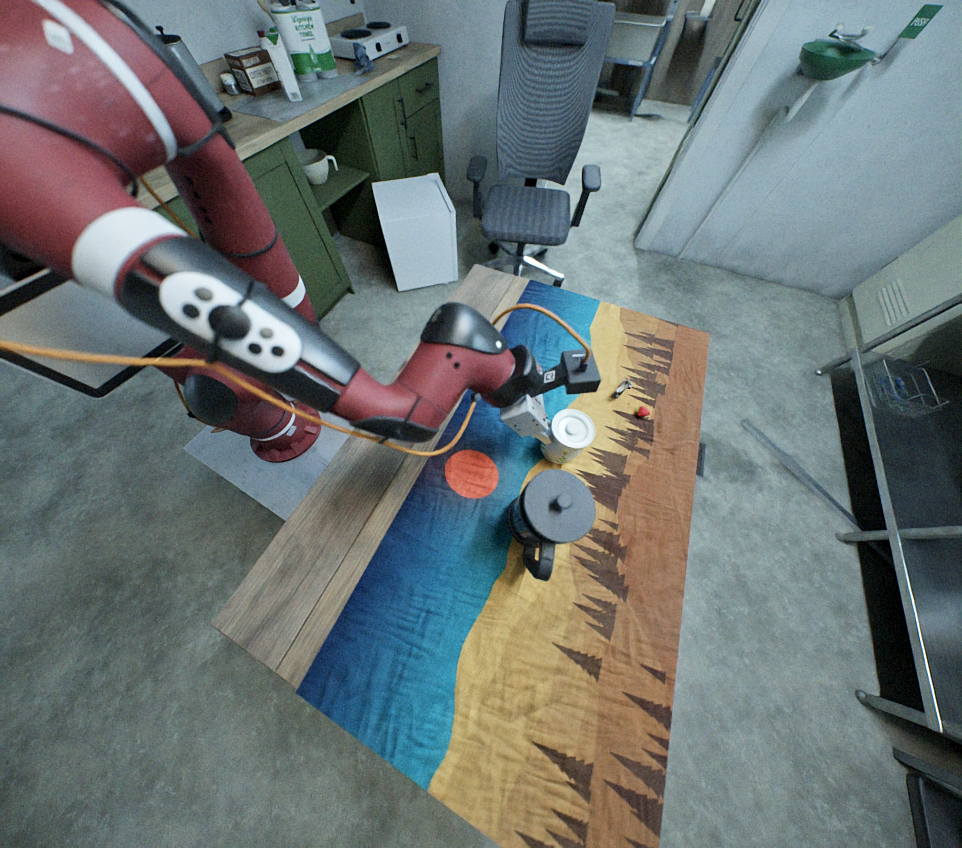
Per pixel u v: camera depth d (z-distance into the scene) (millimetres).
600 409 711
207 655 1071
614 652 486
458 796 409
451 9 1697
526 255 2006
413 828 876
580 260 2202
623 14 3159
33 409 1570
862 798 906
